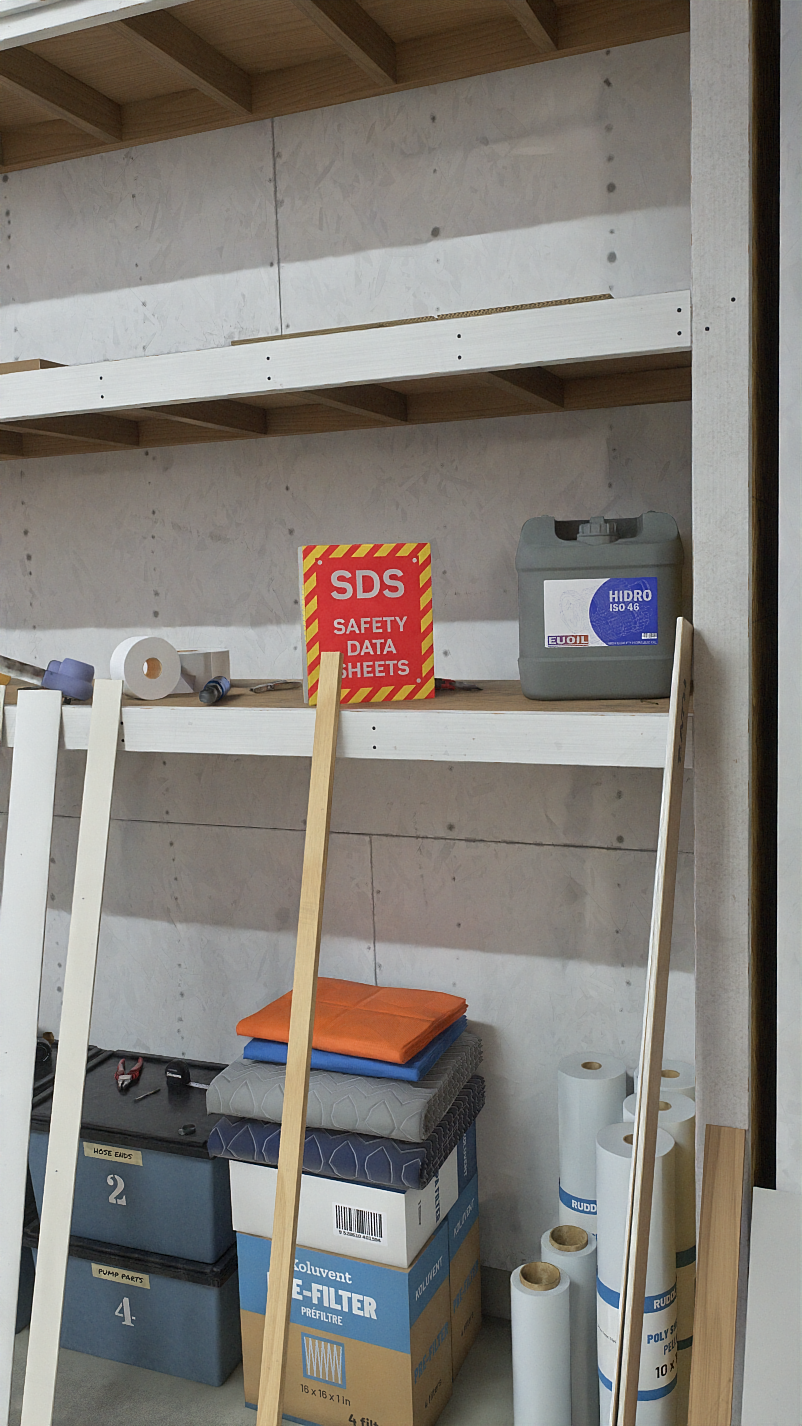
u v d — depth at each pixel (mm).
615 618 2165
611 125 2488
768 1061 2269
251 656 2974
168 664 2513
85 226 3015
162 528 3031
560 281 2567
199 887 3119
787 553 1808
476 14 2487
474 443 2684
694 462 1864
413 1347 2445
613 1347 2238
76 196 3015
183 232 2909
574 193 2534
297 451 2858
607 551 2150
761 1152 2164
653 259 2487
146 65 2678
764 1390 1818
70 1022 2275
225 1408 2631
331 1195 2480
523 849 2755
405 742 2117
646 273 2496
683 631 1797
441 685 2468
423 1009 2637
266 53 2637
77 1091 2252
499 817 2768
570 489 2611
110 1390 2703
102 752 2337
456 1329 2707
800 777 1839
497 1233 2899
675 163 2447
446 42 2562
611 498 2579
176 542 3020
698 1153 1995
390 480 2774
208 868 3101
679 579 2170
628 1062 2717
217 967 3127
